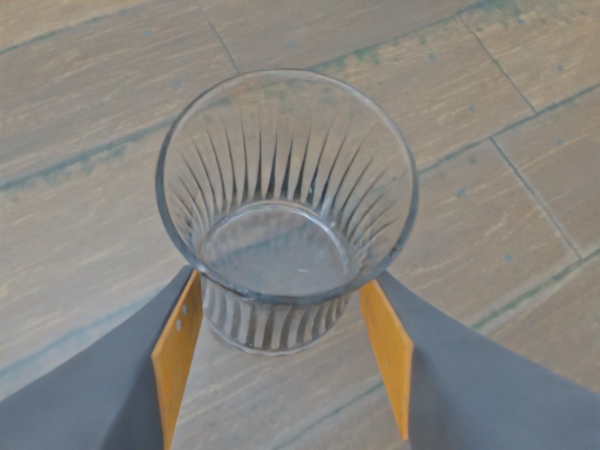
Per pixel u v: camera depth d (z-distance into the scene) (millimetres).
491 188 217
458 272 200
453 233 207
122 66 223
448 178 217
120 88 218
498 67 245
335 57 237
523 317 196
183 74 224
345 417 174
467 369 81
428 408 84
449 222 209
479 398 73
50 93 213
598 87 247
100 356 89
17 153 201
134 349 91
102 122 210
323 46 239
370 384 180
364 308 141
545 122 235
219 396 173
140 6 237
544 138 231
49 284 182
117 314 180
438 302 195
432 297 195
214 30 236
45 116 209
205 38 234
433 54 244
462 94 236
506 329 193
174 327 107
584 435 64
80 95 215
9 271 182
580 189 222
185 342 118
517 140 229
